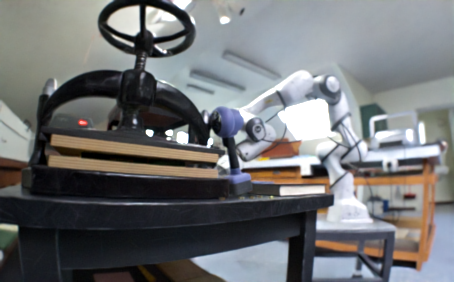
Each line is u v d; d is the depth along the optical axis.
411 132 1.169
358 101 3.747
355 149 0.937
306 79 0.920
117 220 0.296
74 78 0.416
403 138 1.192
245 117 0.915
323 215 1.134
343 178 0.954
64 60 1.313
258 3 2.075
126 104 0.490
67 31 1.017
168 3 0.445
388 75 3.439
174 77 4.205
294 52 3.165
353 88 3.665
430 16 1.753
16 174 0.886
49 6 0.726
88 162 0.332
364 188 3.553
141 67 0.524
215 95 5.141
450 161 3.642
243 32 2.768
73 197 0.297
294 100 0.928
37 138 0.372
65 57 1.283
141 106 0.506
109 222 0.288
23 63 0.991
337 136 4.608
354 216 0.908
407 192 3.578
